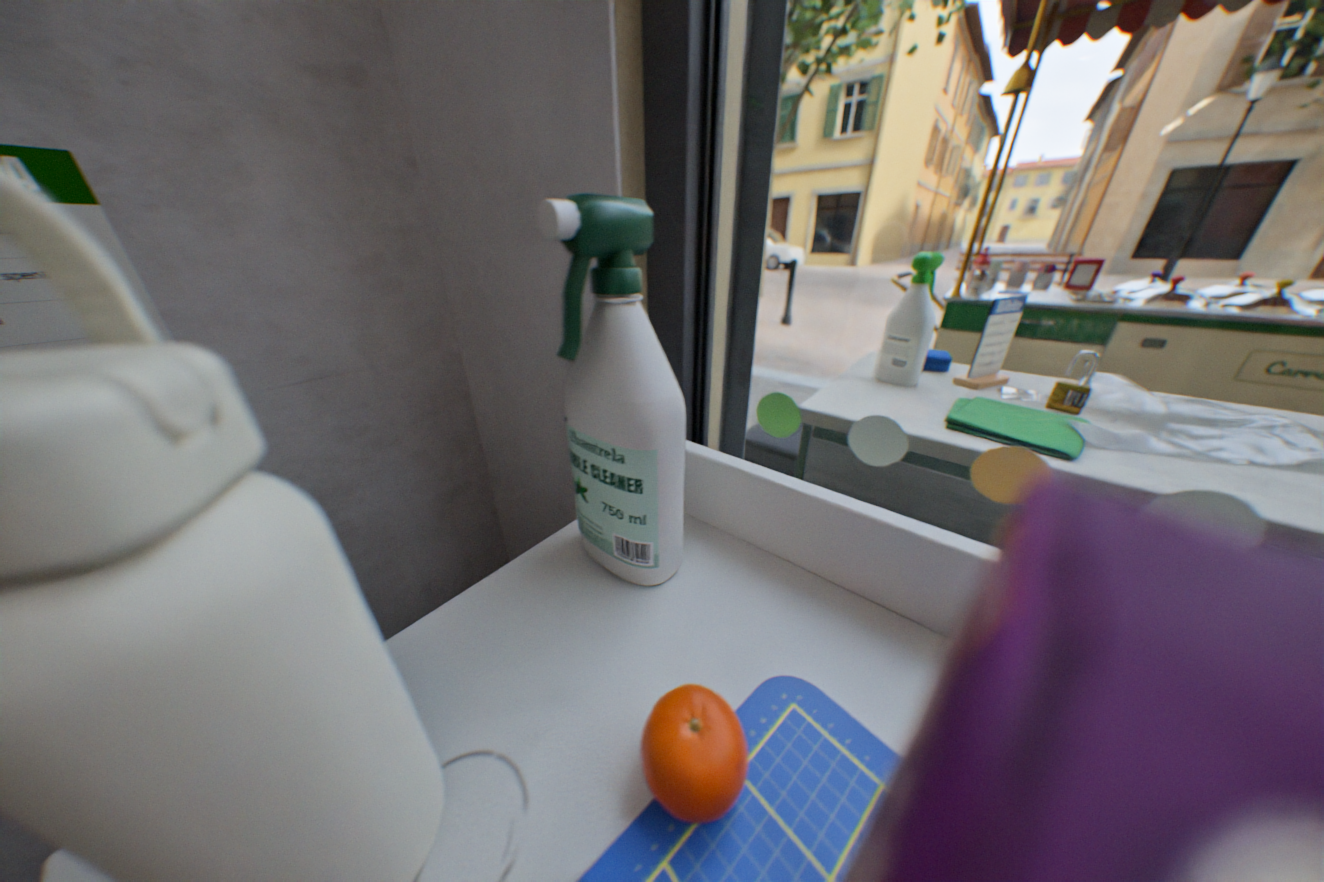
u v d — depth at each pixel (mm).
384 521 641
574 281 222
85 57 344
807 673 249
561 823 186
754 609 293
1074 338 1614
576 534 369
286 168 453
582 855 176
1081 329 1593
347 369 549
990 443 568
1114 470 500
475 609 295
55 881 171
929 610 270
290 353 499
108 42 350
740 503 344
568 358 233
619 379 247
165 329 417
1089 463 516
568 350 231
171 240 405
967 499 583
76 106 347
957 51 21313
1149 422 627
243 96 416
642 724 224
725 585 313
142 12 359
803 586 312
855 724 220
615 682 245
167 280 410
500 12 366
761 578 319
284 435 516
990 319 727
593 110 340
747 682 245
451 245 563
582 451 286
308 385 521
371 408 584
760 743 212
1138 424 621
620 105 331
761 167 548
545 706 233
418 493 672
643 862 172
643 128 356
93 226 368
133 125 371
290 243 472
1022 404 698
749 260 604
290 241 472
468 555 781
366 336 555
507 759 209
